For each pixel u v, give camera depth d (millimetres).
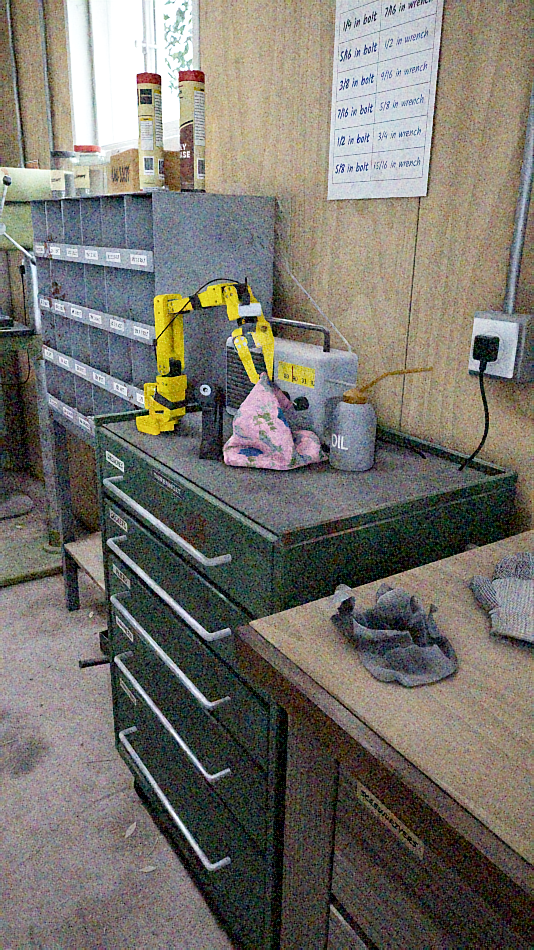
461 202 1170
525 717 628
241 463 1156
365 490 1072
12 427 3854
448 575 886
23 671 2177
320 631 756
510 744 594
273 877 1075
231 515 985
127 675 1380
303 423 1294
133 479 1281
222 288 1184
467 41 1108
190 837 1246
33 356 2617
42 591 2656
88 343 2013
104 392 1932
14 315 3668
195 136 1471
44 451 2760
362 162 1342
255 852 1114
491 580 875
